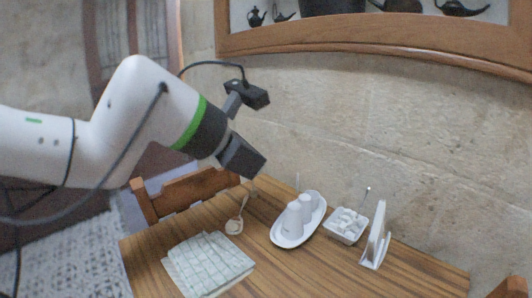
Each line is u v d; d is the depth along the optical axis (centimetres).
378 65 34.5
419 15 23.3
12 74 79.1
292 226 41.7
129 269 33.5
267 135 67.6
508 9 12.1
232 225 47.4
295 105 54.6
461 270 27.5
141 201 43.9
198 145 30.2
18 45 75.0
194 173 54.5
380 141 39.8
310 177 59.1
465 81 22.9
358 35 33.3
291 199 57.4
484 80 20.1
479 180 24.8
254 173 37.3
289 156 63.0
